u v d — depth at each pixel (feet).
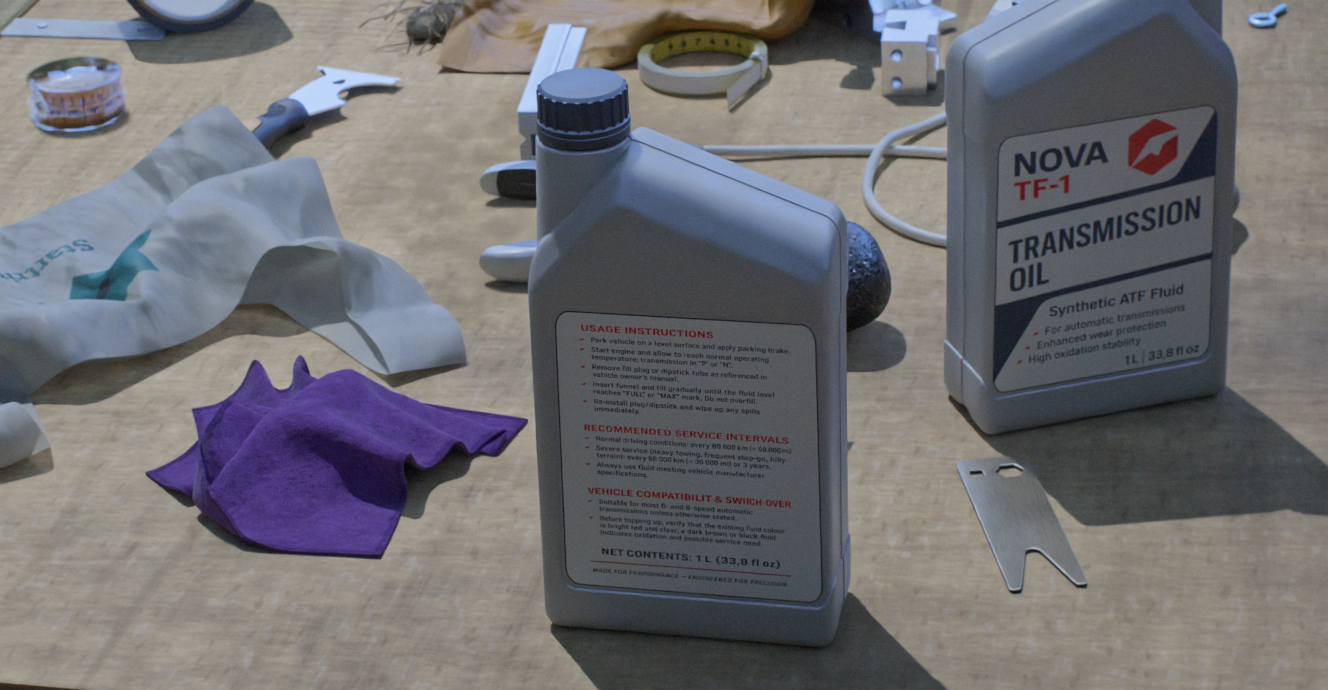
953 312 5.332
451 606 4.910
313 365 5.693
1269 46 6.795
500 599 4.920
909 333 5.664
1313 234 5.933
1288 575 4.843
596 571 4.761
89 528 5.203
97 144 6.697
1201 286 5.267
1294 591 4.800
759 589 4.704
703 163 4.538
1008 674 4.641
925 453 5.260
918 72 6.636
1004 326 5.200
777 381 4.541
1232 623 4.729
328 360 5.707
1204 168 5.172
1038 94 5.031
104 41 7.254
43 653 4.858
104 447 5.457
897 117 6.566
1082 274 5.197
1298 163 6.231
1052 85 5.030
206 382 5.657
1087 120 5.078
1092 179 5.126
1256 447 5.210
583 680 4.696
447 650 4.795
